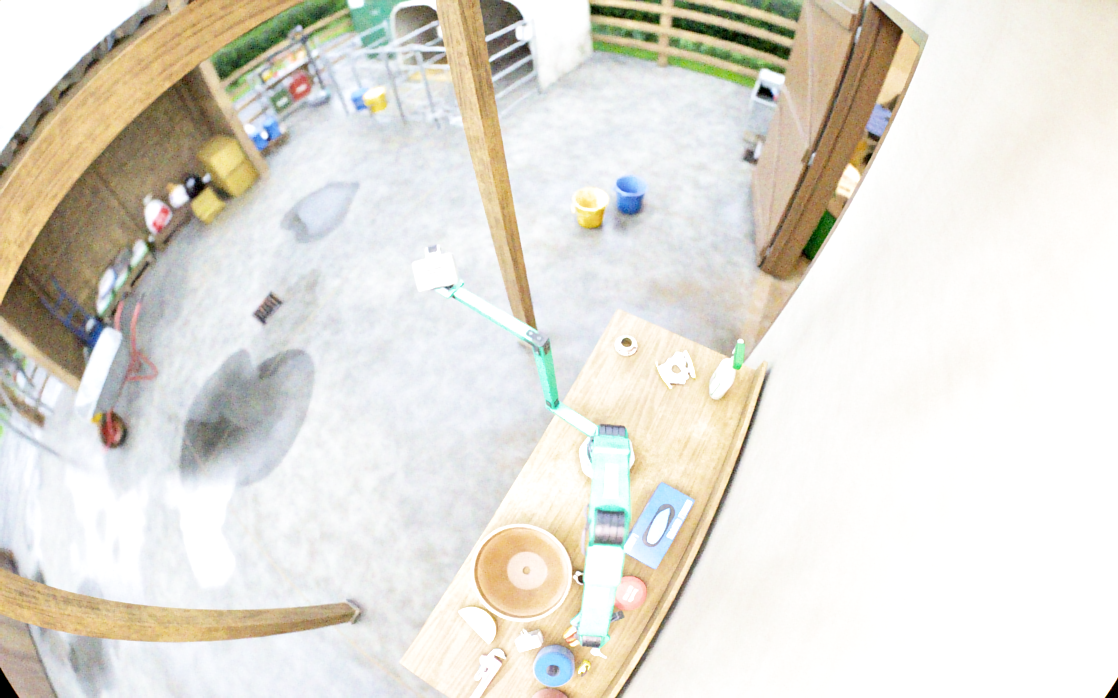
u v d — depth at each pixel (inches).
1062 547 2.95
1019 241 8.58
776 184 94.44
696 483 45.97
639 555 39.81
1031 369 6.97
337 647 59.85
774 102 118.39
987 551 6.11
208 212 137.69
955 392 11.64
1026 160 7.72
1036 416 6.14
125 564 59.55
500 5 162.44
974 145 12.44
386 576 69.55
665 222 116.75
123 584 55.32
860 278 28.63
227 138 134.01
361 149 152.96
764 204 105.06
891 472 14.51
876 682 7.20
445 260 32.66
